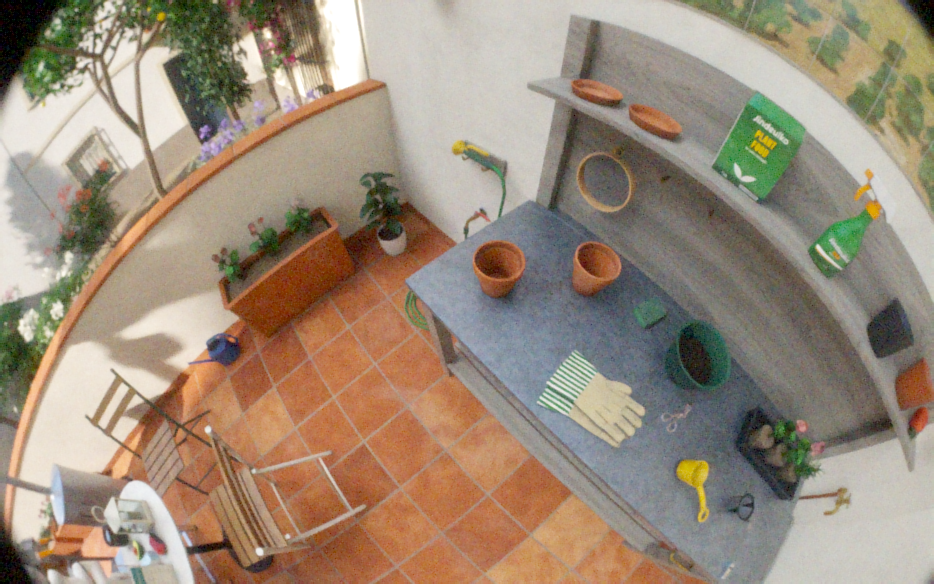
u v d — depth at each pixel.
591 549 1.112
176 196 0.829
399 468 1.307
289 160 1.216
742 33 0.245
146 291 0.898
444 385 1.529
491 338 0.736
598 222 0.881
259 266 1.387
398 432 1.397
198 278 1.170
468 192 1.418
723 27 0.266
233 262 1.320
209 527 0.954
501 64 0.752
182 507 0.962
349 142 1.411
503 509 1.229
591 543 1.127
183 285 1.102
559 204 0.963
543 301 0.793
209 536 0.922
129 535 0.341
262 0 1.031
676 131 0.456
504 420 1.240
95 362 0.678
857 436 0.331
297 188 1.371
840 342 0.370
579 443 0.615
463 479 1.297
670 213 0.657
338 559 1.032
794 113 0.272
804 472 0.427
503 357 0.713
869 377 0.296
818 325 0.420
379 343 1.629
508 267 0.790
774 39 0.198
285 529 1.067
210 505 1.030
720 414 0.635
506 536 1.158
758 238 0.484
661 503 0.533
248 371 1.486
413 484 1.272
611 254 0.748
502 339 0.736
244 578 0.844
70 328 0.464
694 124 0.456
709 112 0.409
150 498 0.474
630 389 0.646
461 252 0.866
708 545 0.458
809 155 0.278
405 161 1.701
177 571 0.362
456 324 0.752
